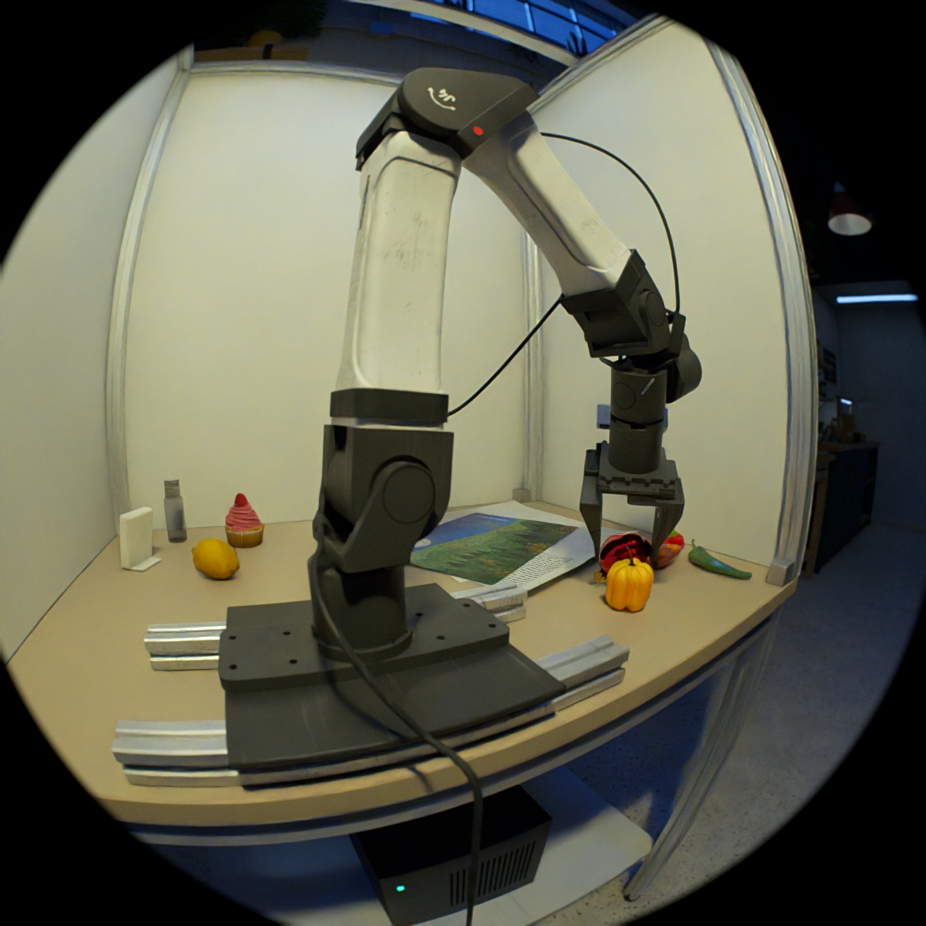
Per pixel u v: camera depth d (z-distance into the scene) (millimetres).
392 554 242
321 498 286
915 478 2592
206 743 168
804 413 398
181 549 565
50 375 344
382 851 415
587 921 490
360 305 247
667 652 318
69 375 404
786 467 450
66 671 217
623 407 395
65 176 258
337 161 711
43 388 328
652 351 354
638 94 545
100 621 312
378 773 200
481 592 403
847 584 1953
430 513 252
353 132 712
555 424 906
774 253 419
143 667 261
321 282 739
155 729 165
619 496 748
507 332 916
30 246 235
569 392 858
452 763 212
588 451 504
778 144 2674
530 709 248
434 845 433
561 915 524
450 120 224
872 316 2942
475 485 920
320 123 678
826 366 2899
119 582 413
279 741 177
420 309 254
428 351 259
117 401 576
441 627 299
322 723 197
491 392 914
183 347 645
